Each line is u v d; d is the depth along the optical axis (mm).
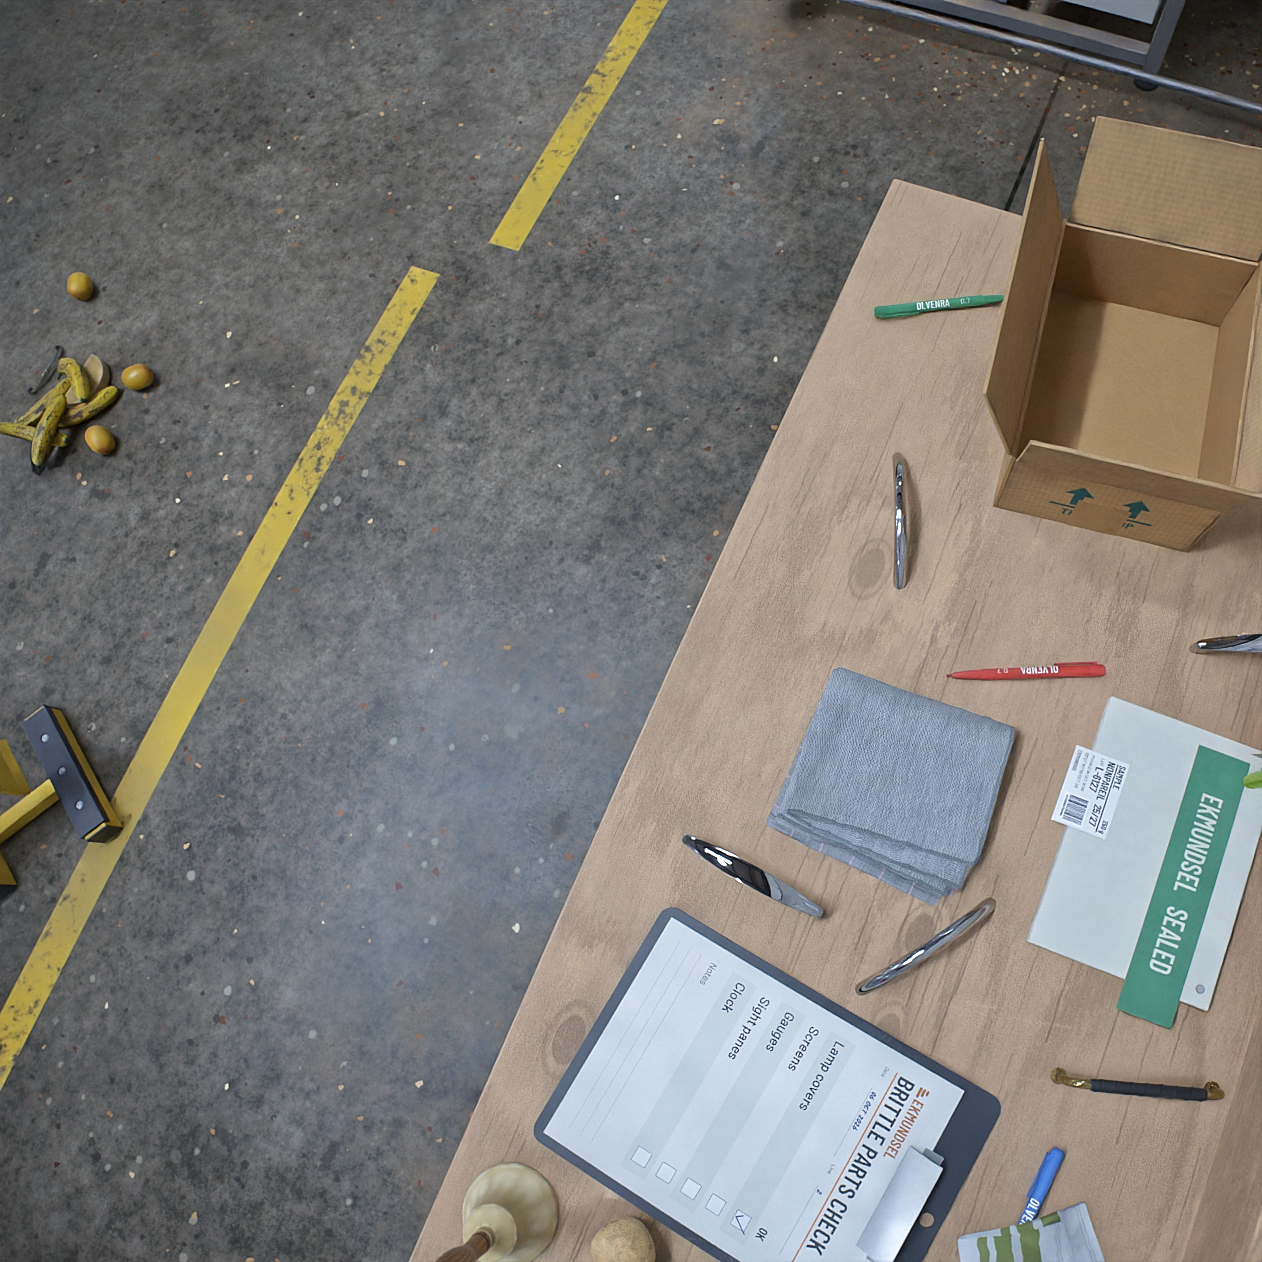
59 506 2032
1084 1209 722
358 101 2291
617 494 1956
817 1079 762
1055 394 911
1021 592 865
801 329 2036
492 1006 1703
